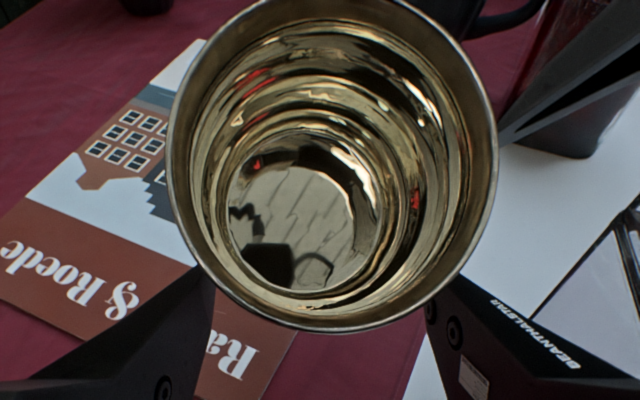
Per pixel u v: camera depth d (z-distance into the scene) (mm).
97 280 258
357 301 129
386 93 115
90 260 266
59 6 423
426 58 88
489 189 87
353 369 233
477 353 92
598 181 302
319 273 154
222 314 246
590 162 311
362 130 139
